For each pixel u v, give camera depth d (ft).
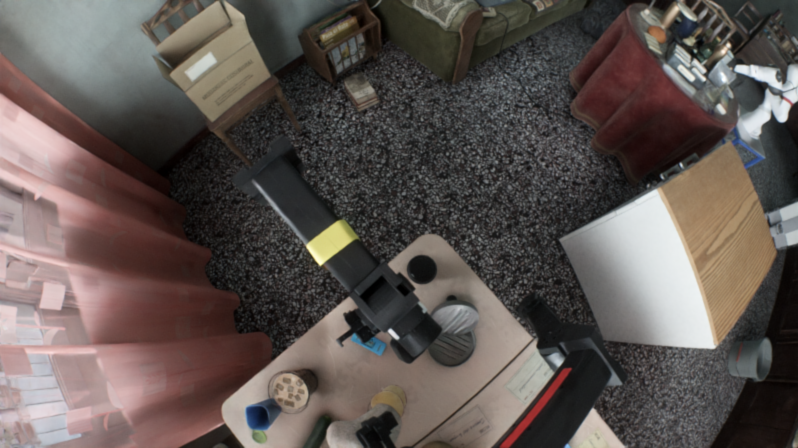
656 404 4.340
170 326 3.032
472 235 5.094
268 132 5.562
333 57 5.210
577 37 6.293
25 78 1.443
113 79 3.011
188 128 5.090
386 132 5.525
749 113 3.554
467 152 5.433
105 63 2.689
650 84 3.487
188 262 4.401
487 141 5.489
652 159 4.444
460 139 5.493
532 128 5.571
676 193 2.548
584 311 4.797
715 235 2.447
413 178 5.317
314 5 4.822
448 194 5.252
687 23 3.117
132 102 3.627
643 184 5.342
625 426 4.283
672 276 2.763
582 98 5.041
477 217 5.163
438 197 5.240
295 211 1.140
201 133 5.424
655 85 3.400
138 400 1.734
